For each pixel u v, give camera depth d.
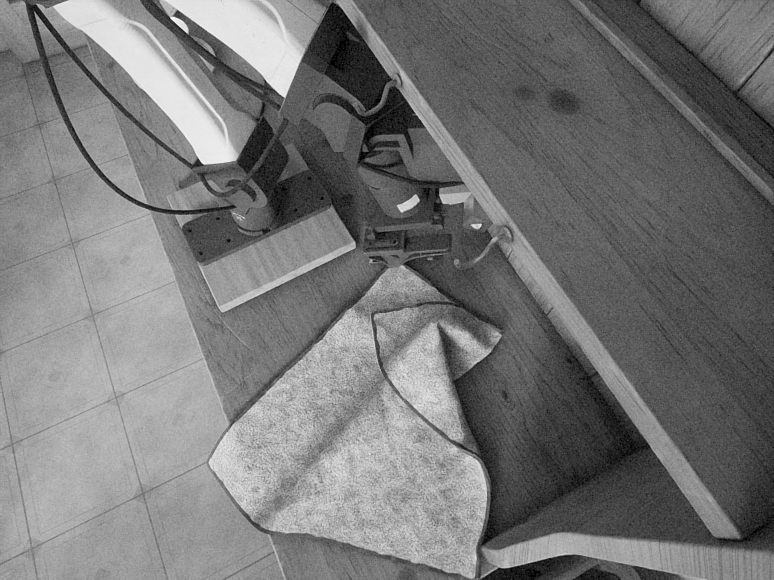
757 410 0.222
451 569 0.519
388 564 0.524
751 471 0.211
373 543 0.529
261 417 0.583
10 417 1.441
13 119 1.918
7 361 1.511
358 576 0.519
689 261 0.254
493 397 0.601
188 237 0.658
